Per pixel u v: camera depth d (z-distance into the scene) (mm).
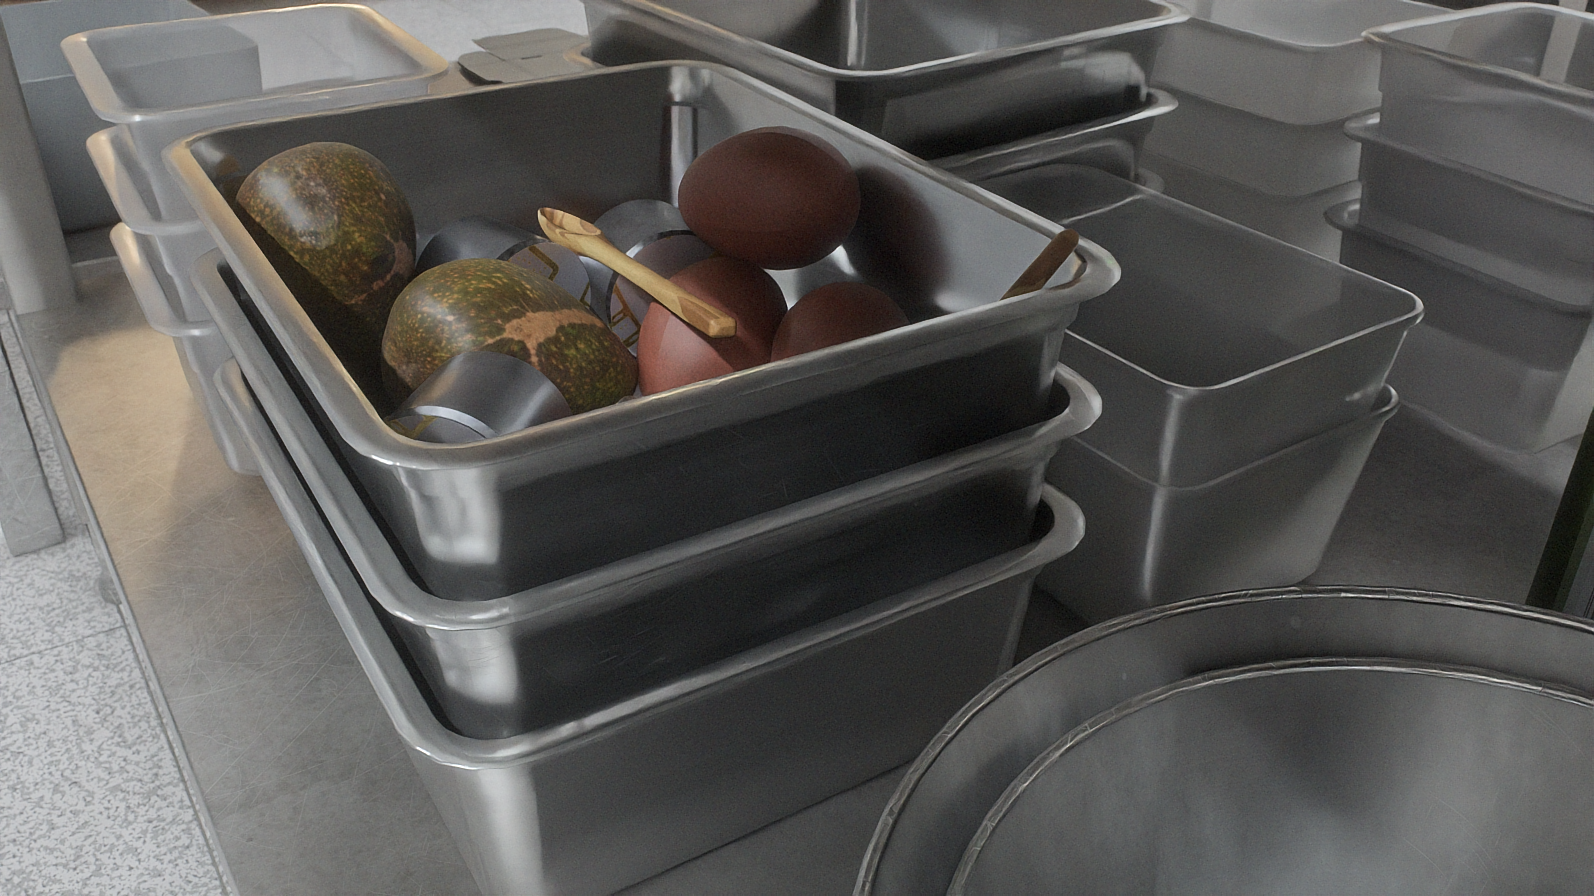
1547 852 414
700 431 401
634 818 467
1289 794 424
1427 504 716
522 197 660
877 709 510
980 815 382
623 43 847
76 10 1214
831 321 526
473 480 368
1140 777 405
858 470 449
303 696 579
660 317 548
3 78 834
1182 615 423
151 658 599
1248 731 418
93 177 1044
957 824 373
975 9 921
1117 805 401
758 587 446
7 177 859
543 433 365
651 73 674
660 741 453
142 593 639
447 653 407
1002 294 513
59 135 1016
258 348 521
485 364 479
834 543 455
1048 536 509
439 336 497
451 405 454
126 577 650
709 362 540
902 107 696
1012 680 392
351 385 387
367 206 553
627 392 542
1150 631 419
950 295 540
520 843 446
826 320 527
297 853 504
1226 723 416
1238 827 422
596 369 526
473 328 498
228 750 550
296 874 496
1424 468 747
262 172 549
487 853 454
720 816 492
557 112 656
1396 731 422
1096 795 396
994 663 537
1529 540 688
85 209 1051
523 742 412
